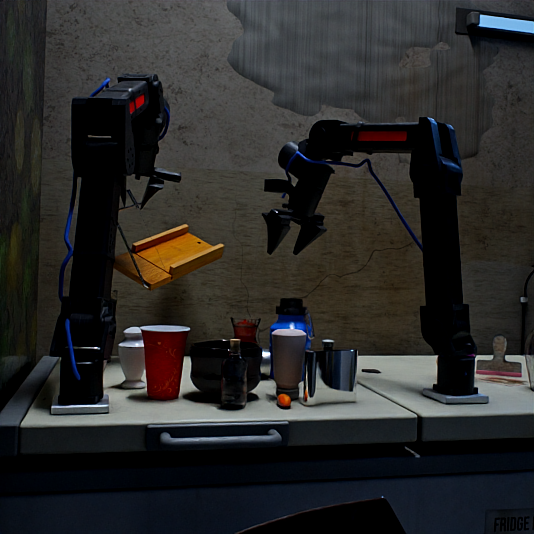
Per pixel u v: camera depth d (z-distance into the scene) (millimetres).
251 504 934
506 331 1777
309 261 1653
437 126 1139
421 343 1722
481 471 1013
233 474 926
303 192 1310
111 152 999
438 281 1100
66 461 887
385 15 1691
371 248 1689
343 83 1666
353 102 1675
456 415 996
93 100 1007
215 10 1595
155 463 914
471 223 1751
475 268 1755
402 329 1710
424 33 1715
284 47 1632
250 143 1617
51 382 1143
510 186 1776
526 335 1791
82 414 920
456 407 1038
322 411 984
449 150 1163
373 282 1691
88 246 977
